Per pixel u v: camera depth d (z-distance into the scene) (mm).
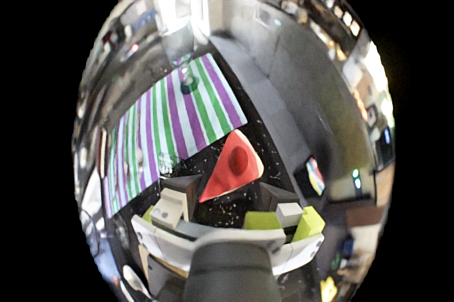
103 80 485
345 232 899
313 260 143
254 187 186
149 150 188
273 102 1408
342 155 680
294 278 134
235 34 1633
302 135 1303
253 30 1201
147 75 256
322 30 621
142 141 192
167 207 66
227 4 1281
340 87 507
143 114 211
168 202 71
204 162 192
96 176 176
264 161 199
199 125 209
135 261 112
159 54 291
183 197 76
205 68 257
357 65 278
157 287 95
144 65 277
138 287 74
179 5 1904
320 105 813
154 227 50
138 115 205
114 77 288
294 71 965
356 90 495
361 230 541
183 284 112
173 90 233
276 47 1032
